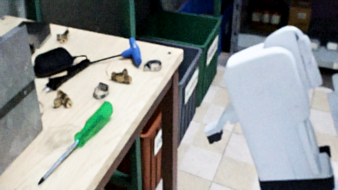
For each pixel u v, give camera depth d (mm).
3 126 629
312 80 398
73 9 1518
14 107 645
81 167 639
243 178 1528
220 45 2234
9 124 641
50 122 742
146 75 839
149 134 1309
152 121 1621
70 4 1495
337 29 2003
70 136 704
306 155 401
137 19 2042
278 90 406
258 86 411
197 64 1719
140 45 947
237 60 418
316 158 412
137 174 1331
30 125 689
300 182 420
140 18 2073
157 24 2113
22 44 637
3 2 1188
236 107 429
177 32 2090
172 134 977
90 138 694
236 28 2007
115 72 831
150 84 810
